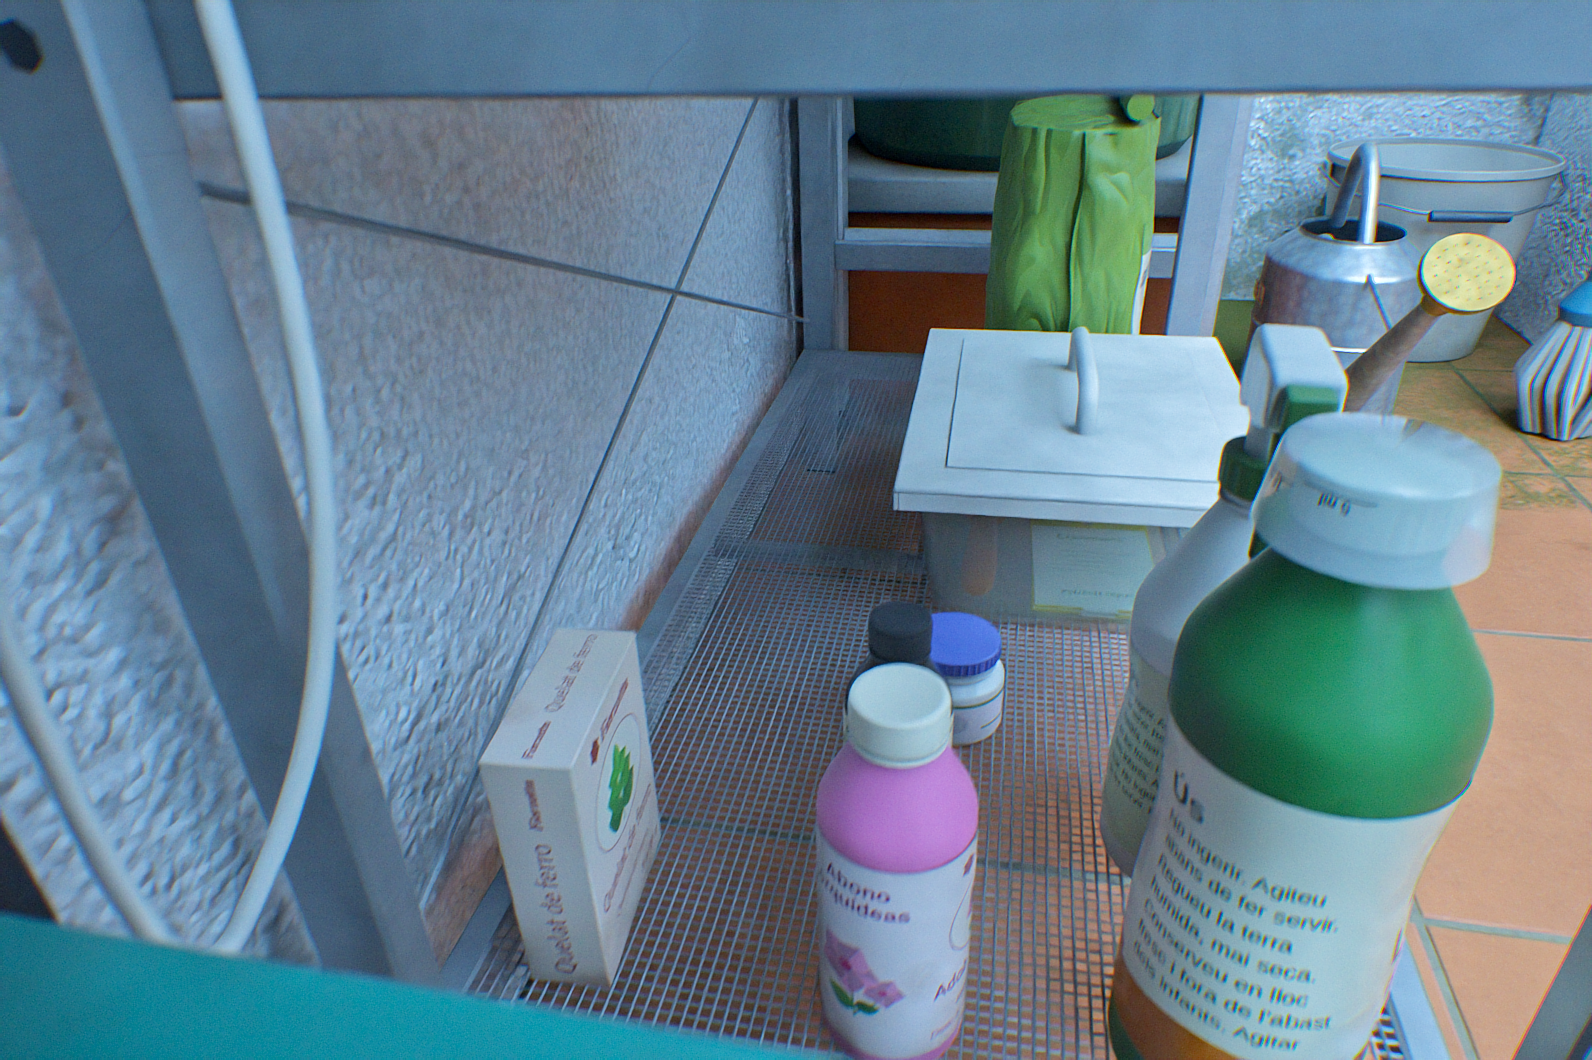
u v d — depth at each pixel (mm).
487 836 536
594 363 625
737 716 801
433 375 450
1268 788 280
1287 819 281
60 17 201
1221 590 305
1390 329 1005
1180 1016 337
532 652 571
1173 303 999
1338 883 288
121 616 298
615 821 417
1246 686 279
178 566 269
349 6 209
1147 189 778
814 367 1054
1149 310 1173
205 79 223
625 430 684
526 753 369
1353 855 281
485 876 537
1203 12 180
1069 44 187
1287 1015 315
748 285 977
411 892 345
